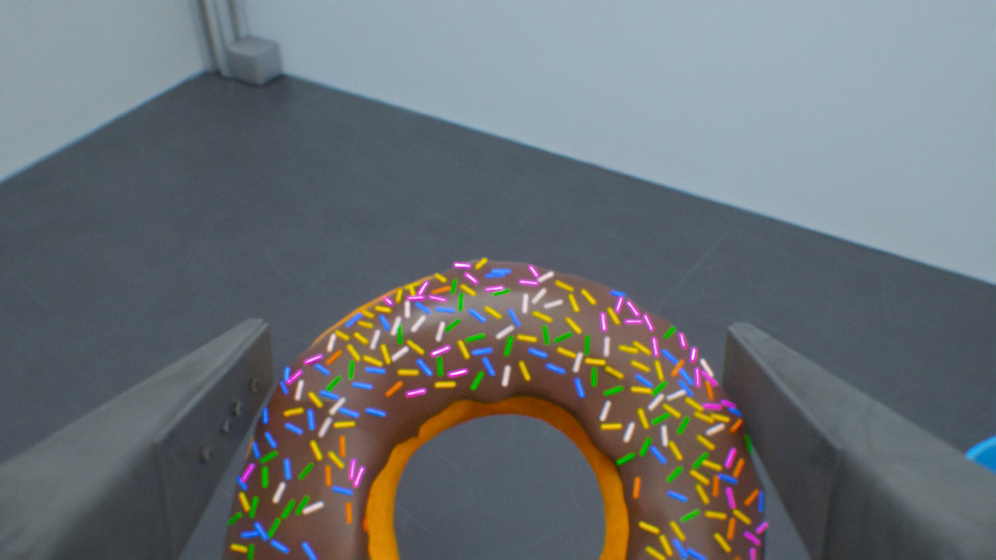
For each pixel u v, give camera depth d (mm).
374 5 589
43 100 565
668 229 515
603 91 534
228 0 645
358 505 155
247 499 158
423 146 590
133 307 462
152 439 123
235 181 556
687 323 451
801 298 467
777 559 344
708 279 479
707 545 153
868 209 488
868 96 452
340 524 154
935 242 479
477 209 532
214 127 610
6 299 467
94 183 555
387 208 533
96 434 121
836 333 445
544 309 160
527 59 550
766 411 151
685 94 506
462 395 161
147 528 120
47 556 94
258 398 171
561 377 159
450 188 550
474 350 160
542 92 559
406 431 161
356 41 617
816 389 140
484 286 162
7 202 538
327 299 467
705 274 483
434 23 572
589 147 564
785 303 464
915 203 472
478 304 161
